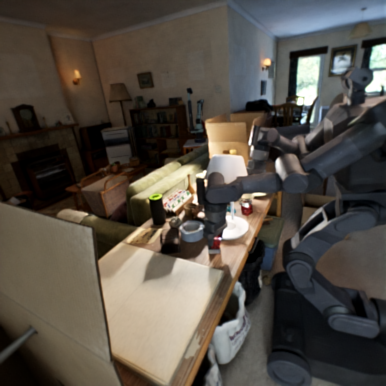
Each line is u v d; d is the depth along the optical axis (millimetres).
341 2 3759
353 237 2080
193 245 994
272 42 5919
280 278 1455
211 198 767
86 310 343
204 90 3792
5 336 674
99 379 406
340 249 1950
